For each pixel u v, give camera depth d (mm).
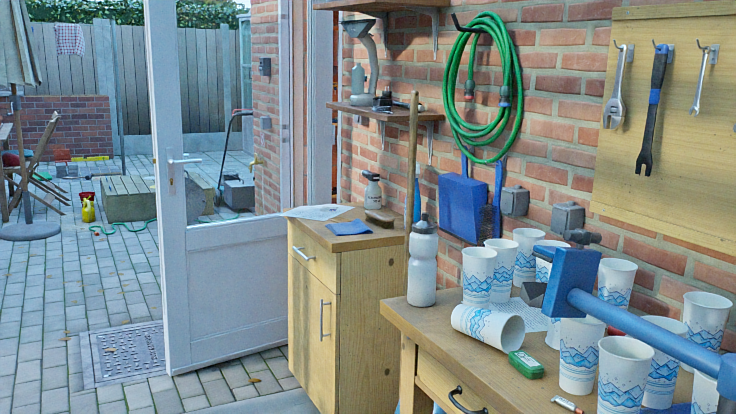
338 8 2490
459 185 2167
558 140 1819
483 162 2074
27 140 8228
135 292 4073
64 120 8357
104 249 4908
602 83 1653
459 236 2240
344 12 3061
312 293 2556
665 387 1184
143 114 9022
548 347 1441
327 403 2507
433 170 2449
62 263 4583
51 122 5592
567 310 1141
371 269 2367
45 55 8339
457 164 2291
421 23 2431
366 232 2406
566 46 1760
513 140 1969
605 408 1104
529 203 1960
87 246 4977
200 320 3067
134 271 4457
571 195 1793
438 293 1744
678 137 1442
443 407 1536
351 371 2435
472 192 2109
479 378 1299
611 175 1626
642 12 1496
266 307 3271
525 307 1663
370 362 2464
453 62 2083
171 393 2903
